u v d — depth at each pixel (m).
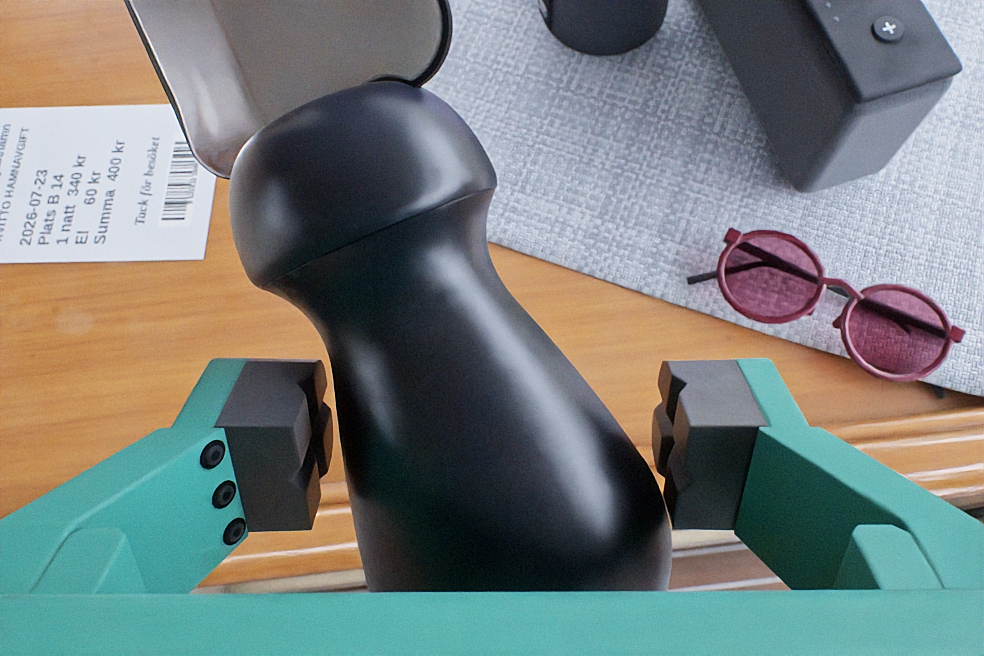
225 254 0.427
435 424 0.090
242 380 0.097
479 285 0.096
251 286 0.420
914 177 0.421
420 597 0.059
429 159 0.088
